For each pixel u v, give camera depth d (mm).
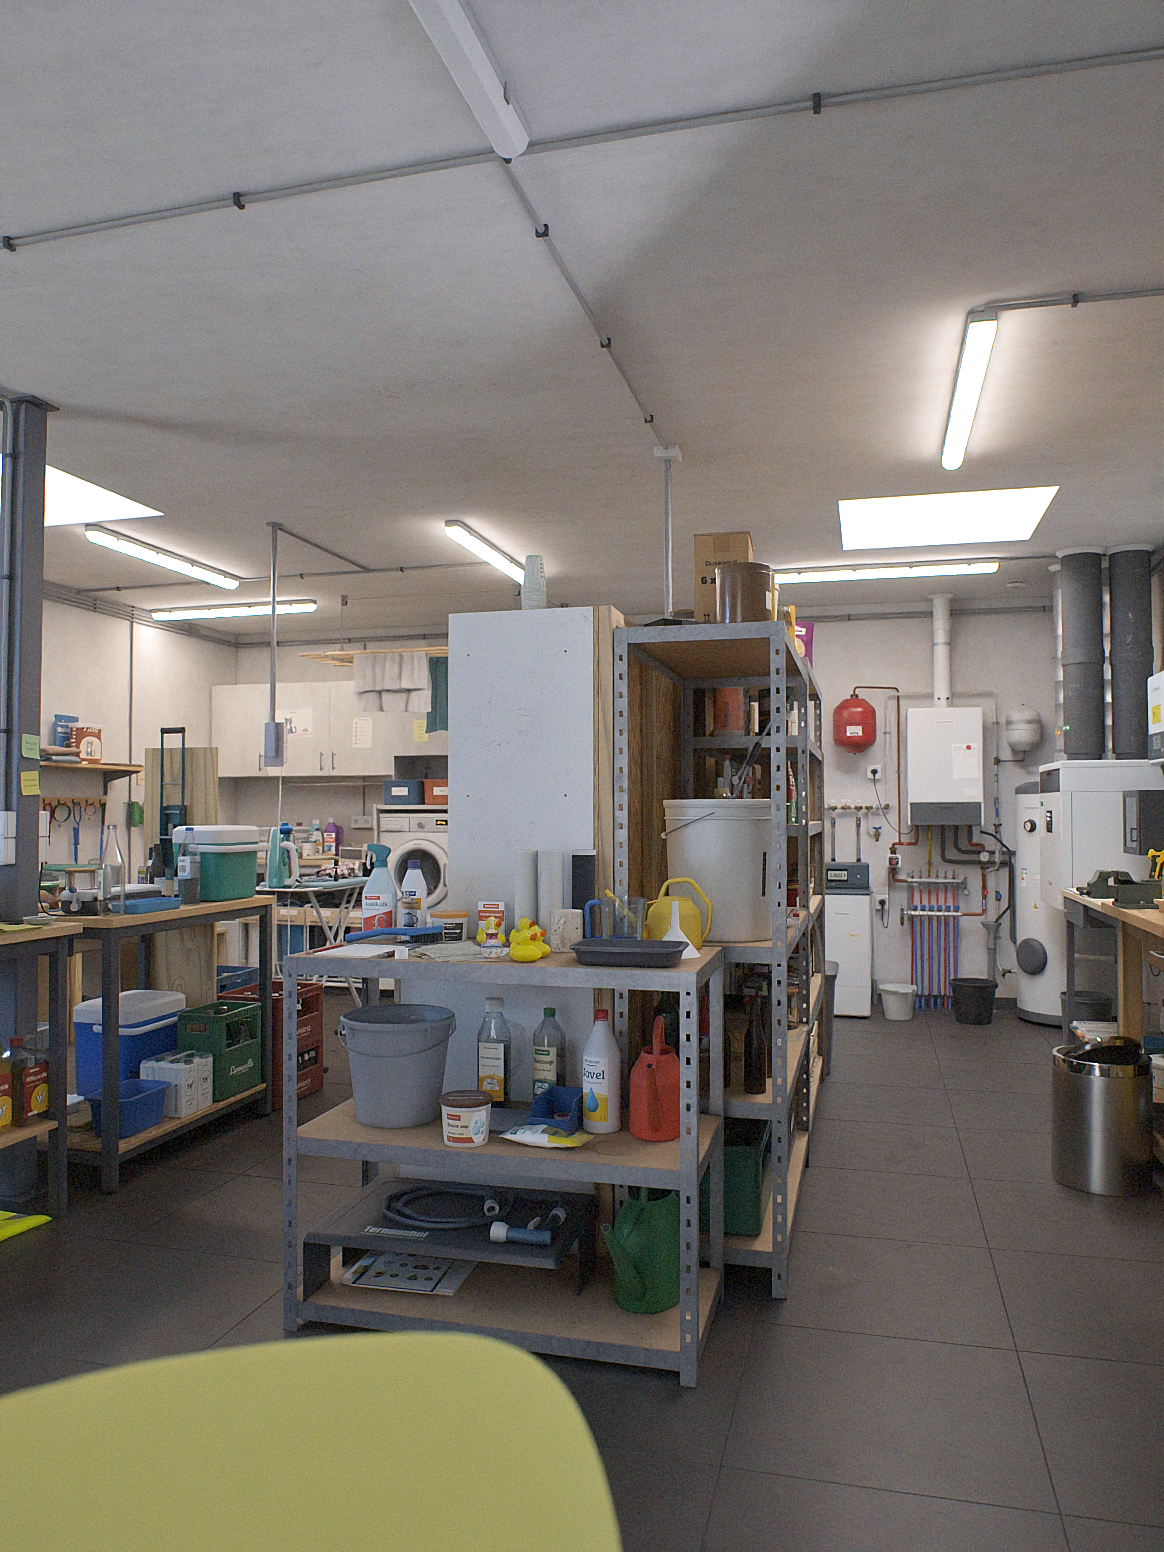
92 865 5928
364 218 2415
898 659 6932
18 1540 537
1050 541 5336
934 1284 2789
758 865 2855
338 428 3765
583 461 4133
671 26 1811
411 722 7384
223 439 3869
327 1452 604
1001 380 3330
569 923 2637
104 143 2124
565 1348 2366
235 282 2708
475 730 2961
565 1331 2393
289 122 2067
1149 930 3368
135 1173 3649
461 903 2958
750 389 3418
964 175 2241
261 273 2663
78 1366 2360
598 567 5944
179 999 4294
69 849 6446
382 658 6492
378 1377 627
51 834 6302
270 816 8092
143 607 7071
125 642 6954
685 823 2883
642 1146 2478
